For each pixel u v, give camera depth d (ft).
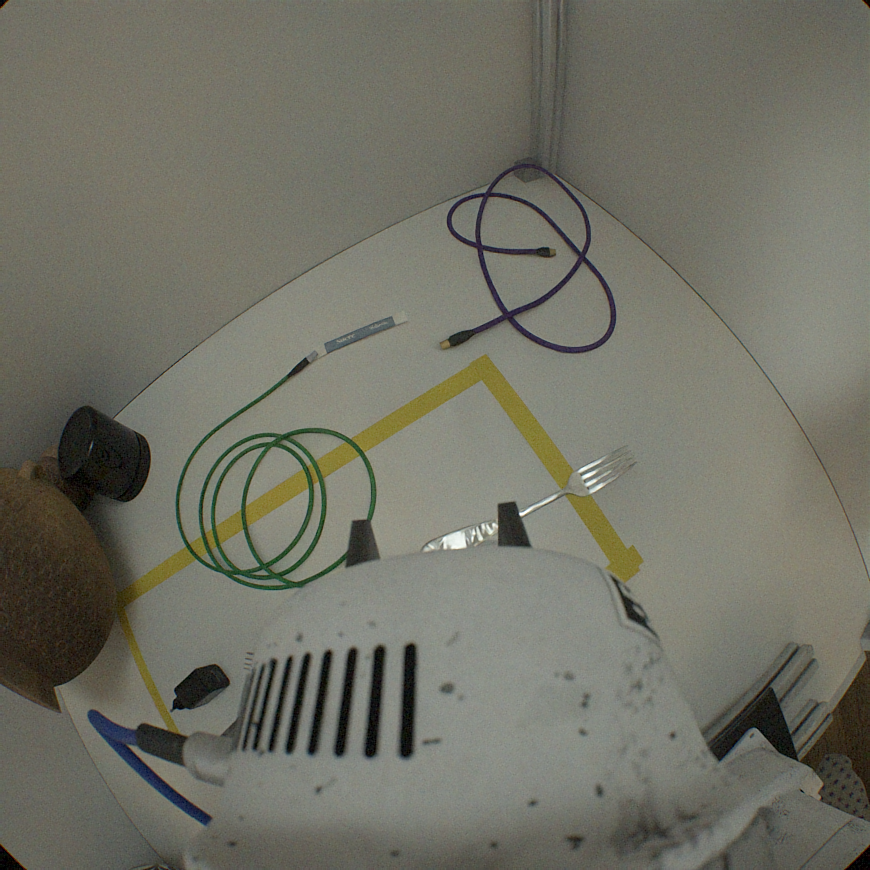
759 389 1.096
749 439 1.043
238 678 0.958
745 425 1.061
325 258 1.475
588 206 1.464
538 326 1.266
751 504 0.970
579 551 1.010
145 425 1.322
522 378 1.207
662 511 1.014
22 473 0.715
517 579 0.169
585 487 1.062
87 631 0.728
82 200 0.637
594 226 1.415
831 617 0.745
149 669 0.970
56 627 0.600
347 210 1.330
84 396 1.165
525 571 0.175
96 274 0.863
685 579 0.933
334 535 1.100
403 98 1.003
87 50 0.261
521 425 1.154
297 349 1.340
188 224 0.982
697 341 1.188
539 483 1.090
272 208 1.139
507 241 1.417
